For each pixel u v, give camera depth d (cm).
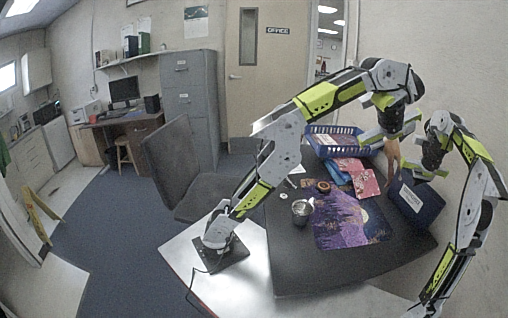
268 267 48.5
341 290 40.4
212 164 198.5
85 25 131.3
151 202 158.0
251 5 152.3
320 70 987.4
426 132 39.0
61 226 103.6
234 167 217.8
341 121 125.2
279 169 34.9
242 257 50.1
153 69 192.3
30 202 65.8
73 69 161.1
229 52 178.6
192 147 112.8
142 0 138.4
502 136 17.4
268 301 39.1
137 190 170.8
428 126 36.7
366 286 40.0
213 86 187.1
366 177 69.2
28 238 51.0
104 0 120.7
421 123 54.2
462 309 17.2
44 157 146.1
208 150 189.6
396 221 53.4
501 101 15.8
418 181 42.8
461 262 16.2
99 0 117.3
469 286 19.7
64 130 188.2
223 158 235.2
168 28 168.4
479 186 14.4
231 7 151.8
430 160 35.5
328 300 38.2
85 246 97.5
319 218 57.3
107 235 114.7
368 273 38.3
